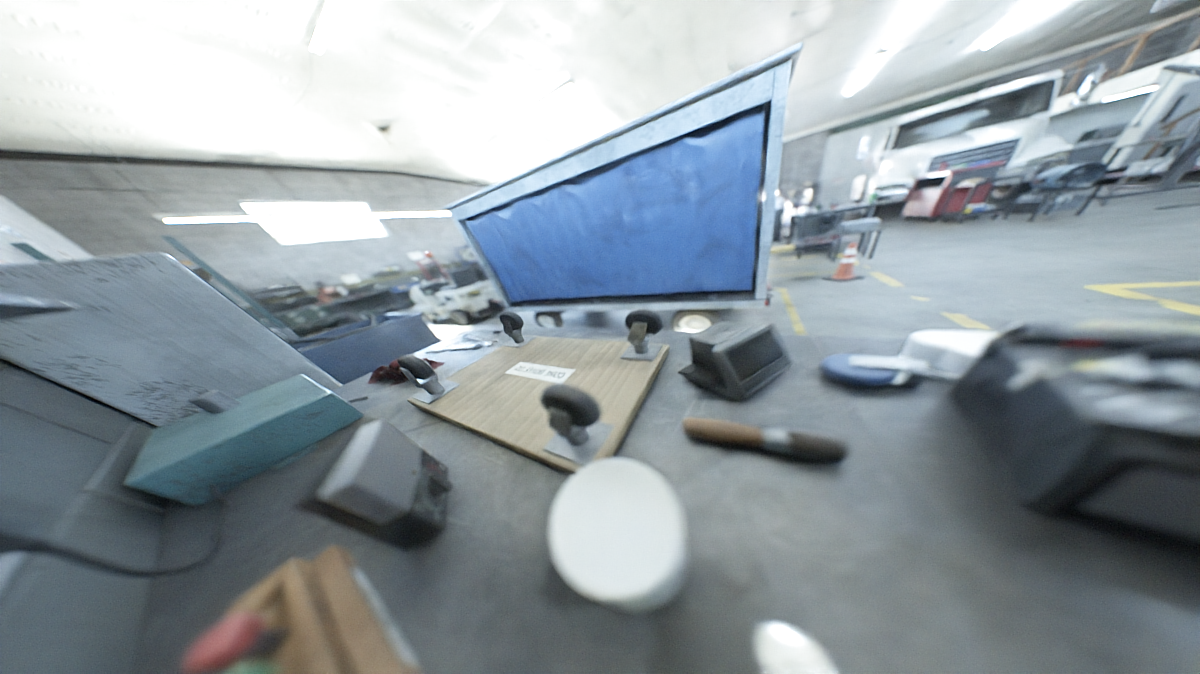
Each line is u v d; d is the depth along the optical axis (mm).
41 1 2132
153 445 387
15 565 213
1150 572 147
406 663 162
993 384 227
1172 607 135
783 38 4735
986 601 148
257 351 648
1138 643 127
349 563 228
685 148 1224
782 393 339
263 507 326
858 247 3559
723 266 1517
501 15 3265
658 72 5112
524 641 169
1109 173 4606
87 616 209
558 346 599
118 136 3762
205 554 278
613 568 151
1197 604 134
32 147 3594
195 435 392
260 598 191
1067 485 164
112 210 4162
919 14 4752
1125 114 7500
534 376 480
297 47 3055
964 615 145
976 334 318
